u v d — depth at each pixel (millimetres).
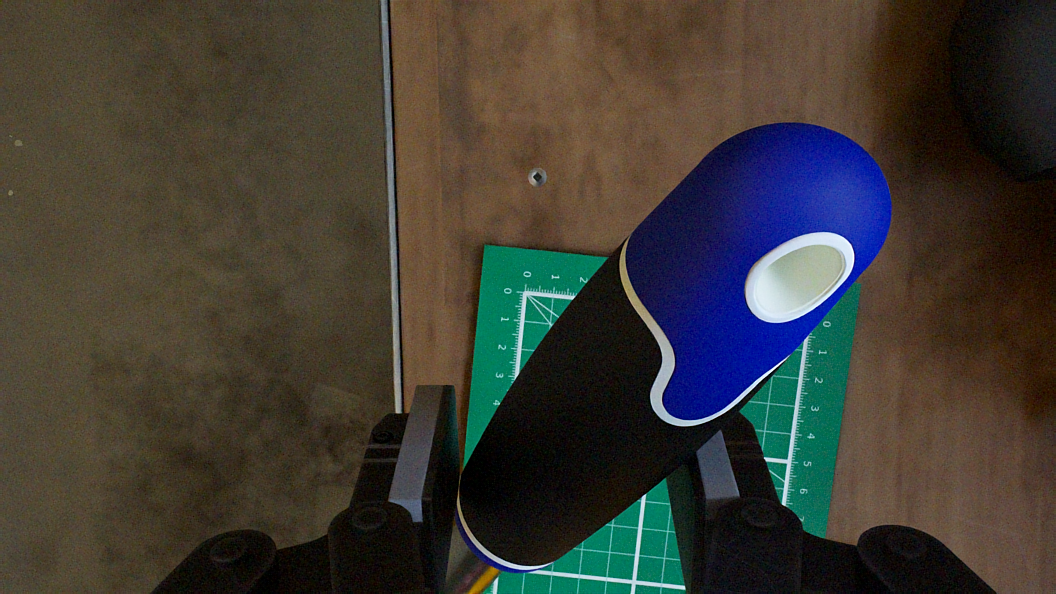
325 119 1213
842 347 351
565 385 145
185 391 1258
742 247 117
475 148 346
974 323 354
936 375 356
